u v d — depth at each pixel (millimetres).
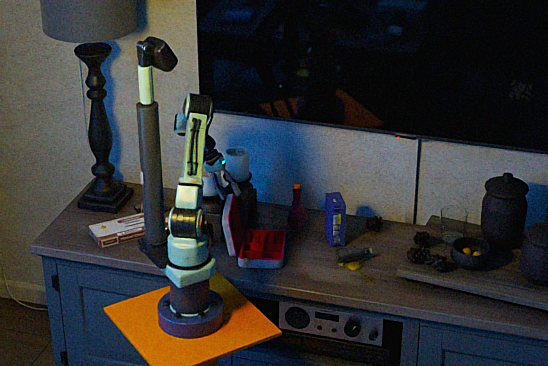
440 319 2925
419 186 3297
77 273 3246
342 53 3104
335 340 3133
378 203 3364
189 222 2672
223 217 3050
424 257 3028
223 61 3225
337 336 3130
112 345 3338
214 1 3145
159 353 2724
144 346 2749
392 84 3103
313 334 3158
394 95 3117
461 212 3296
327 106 3193
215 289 2971
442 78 3052
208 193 3164
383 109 3146
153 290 3192
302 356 3170
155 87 3405
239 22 3152
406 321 2986
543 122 3025
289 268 3107
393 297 2980
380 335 3085
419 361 3034
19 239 3846
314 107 3207
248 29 3154
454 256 2998
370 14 3027
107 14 3036
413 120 3135
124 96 3453
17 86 3553
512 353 2935
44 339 3753
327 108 3196
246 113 3282
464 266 2986
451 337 2968
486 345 2947
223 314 2827
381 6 3007
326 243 3224
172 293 2780
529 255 2905
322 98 3186
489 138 3093
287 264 3125
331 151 3329
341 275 3074
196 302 2771
